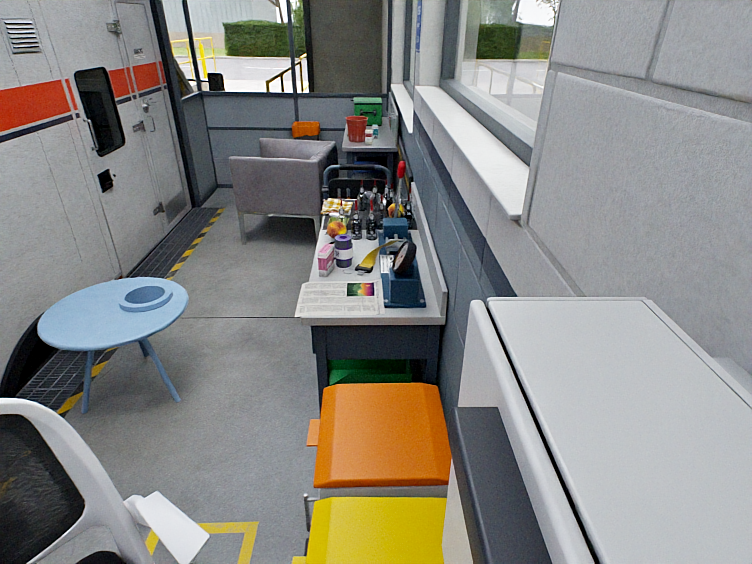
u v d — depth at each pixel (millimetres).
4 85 2300
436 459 1143
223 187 5203
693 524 183
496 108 1435
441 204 1554
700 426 227
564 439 218
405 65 4335
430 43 2151
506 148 1144
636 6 441
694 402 241
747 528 182
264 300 3126
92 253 2982
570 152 575
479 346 302
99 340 1948
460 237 1253
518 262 770
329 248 1642
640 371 261
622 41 464
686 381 255
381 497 1051
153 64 3855
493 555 189
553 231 626
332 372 2025
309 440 1214
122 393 2342
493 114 1341
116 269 3259
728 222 329
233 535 1706
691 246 364
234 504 1813
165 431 2128
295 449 2043
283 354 2621
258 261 3632
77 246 2832
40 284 2520
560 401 240
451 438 259
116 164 3265
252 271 3486
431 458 1145
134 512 1070
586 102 535
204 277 3397
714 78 341
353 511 1020
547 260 650
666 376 258
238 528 1729
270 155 4102
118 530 1083
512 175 942
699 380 256
